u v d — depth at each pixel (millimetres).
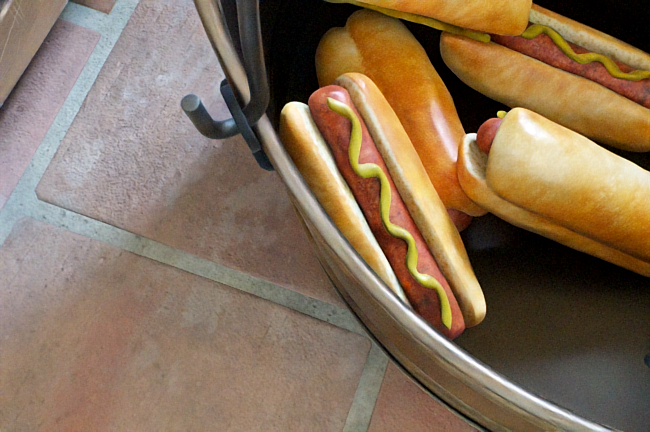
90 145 552
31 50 509
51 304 509
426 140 450
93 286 514
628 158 508
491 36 495
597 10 548
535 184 394
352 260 281
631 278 478
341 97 405
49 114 560
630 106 471
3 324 504
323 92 406
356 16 483
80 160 548
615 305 471
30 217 532
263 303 513
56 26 586
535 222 423
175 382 493
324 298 515
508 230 487
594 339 464
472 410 393
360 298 371
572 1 551
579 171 395
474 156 423
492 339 462
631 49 486
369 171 403
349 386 495
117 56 579
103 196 538
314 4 534
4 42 479
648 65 485
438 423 488
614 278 478
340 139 406
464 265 418
